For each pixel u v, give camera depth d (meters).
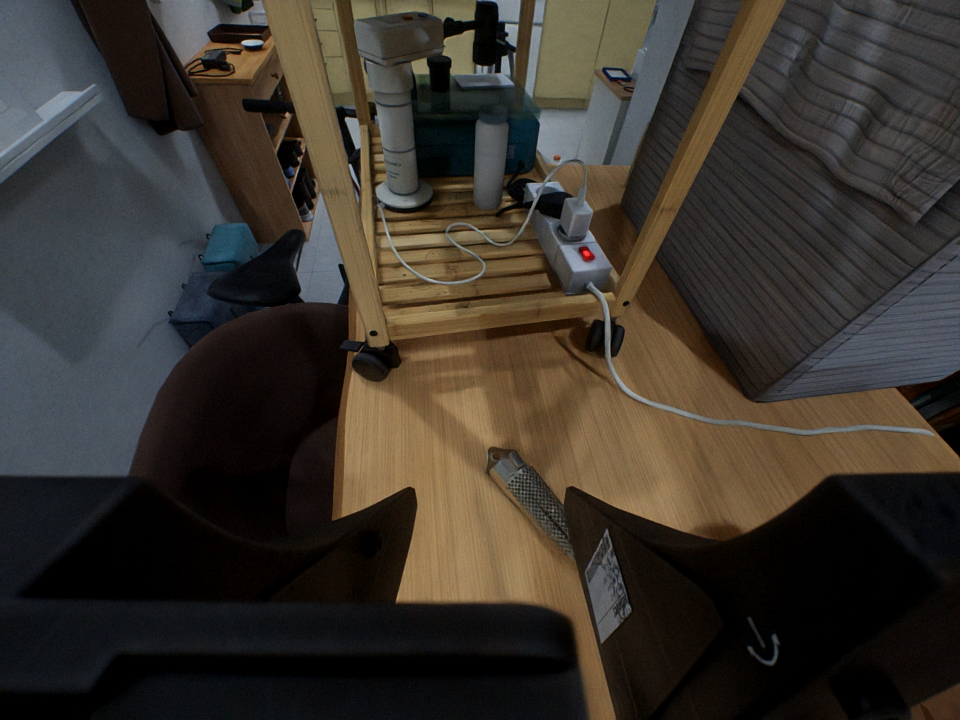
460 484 0.406
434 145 0.596
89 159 1.137
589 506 0.110
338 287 2.055
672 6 1.579
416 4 3.032
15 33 0.938
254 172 1.910
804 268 0.407
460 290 0.480
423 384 0.480
